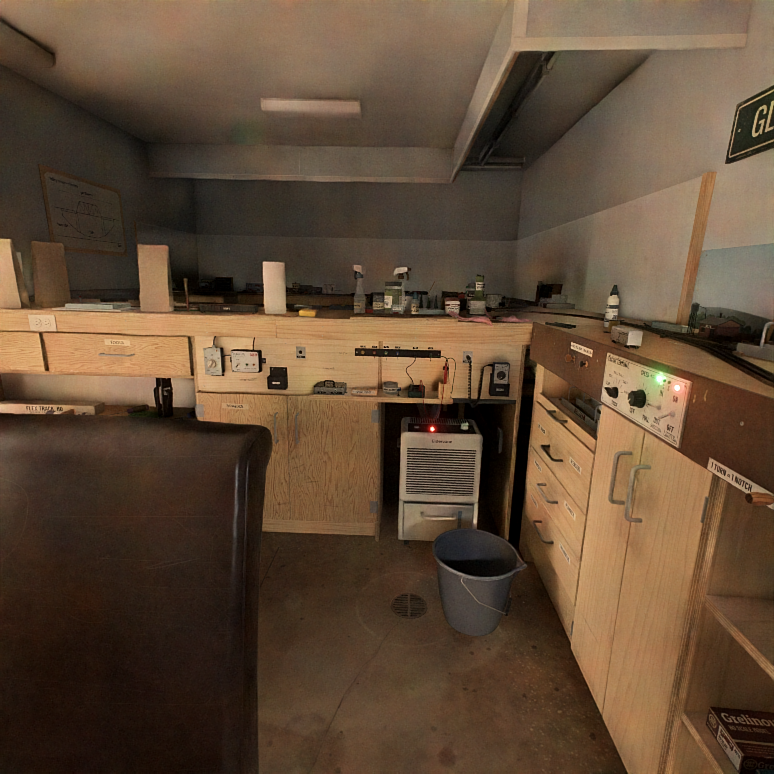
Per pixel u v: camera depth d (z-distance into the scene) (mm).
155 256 2050
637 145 2357
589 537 1326
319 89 2736
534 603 1789
